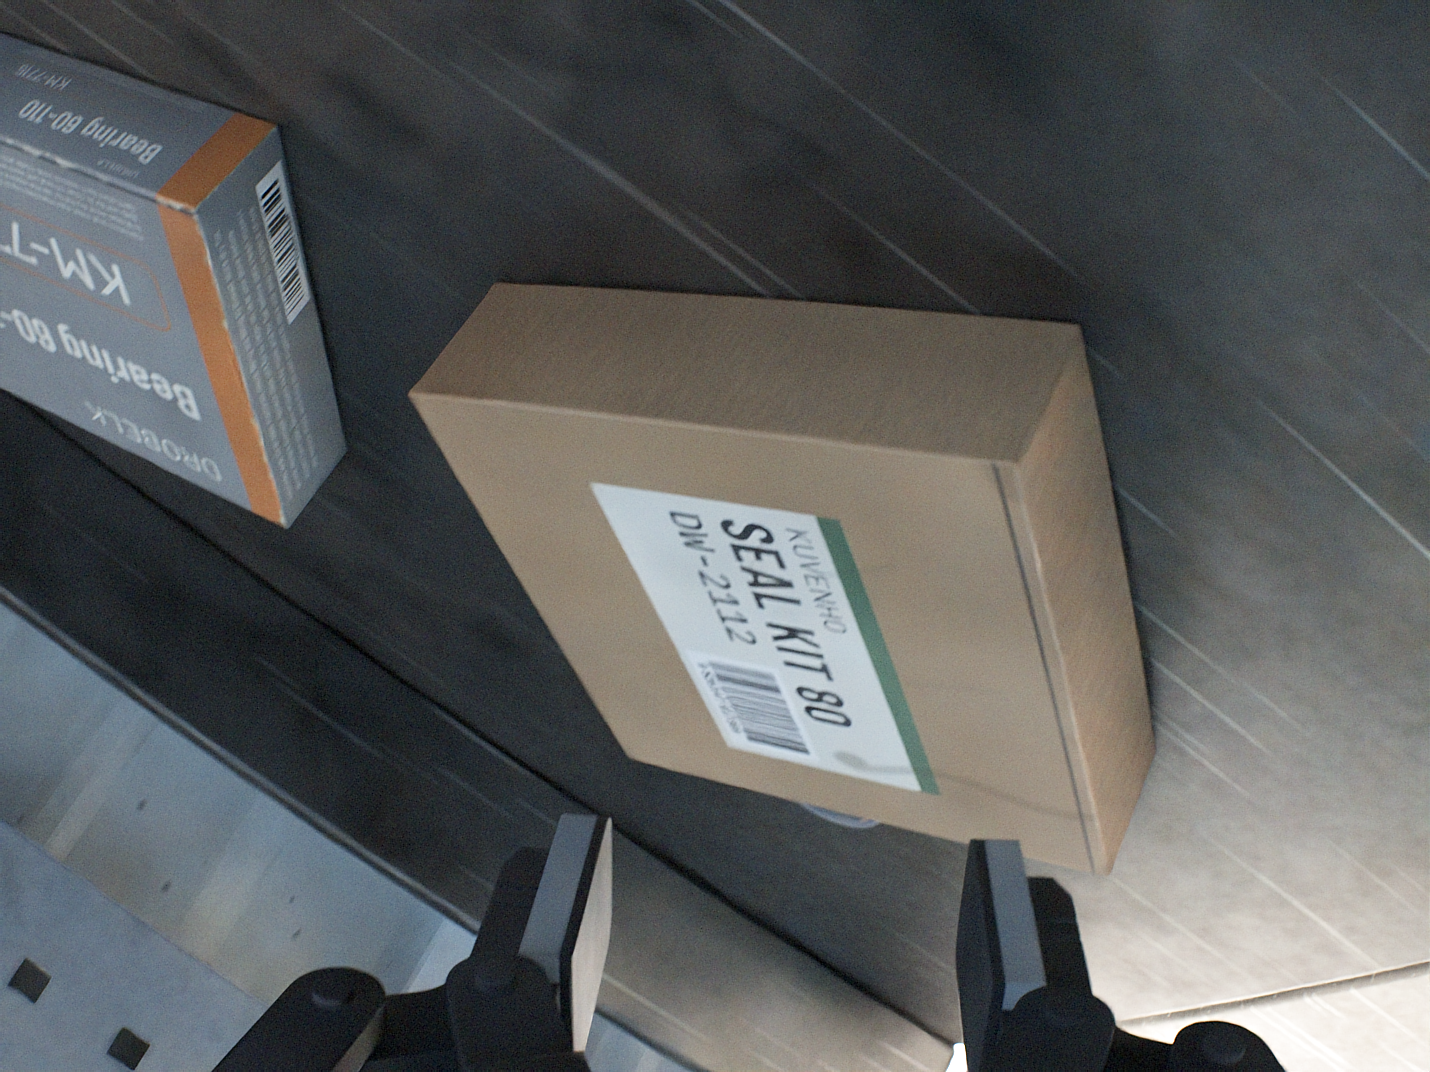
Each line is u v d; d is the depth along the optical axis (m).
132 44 0.316
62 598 0.483
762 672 0.329
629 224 0.293
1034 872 0.424
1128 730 0.323
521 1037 0.166
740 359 0.279
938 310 0.273
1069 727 0.291
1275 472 0.264
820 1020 0.544
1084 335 0.261
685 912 0.537
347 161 0.316
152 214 0.309
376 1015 0.168
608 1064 0.565
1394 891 0.348
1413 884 0.342
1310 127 0.206
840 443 0.257
